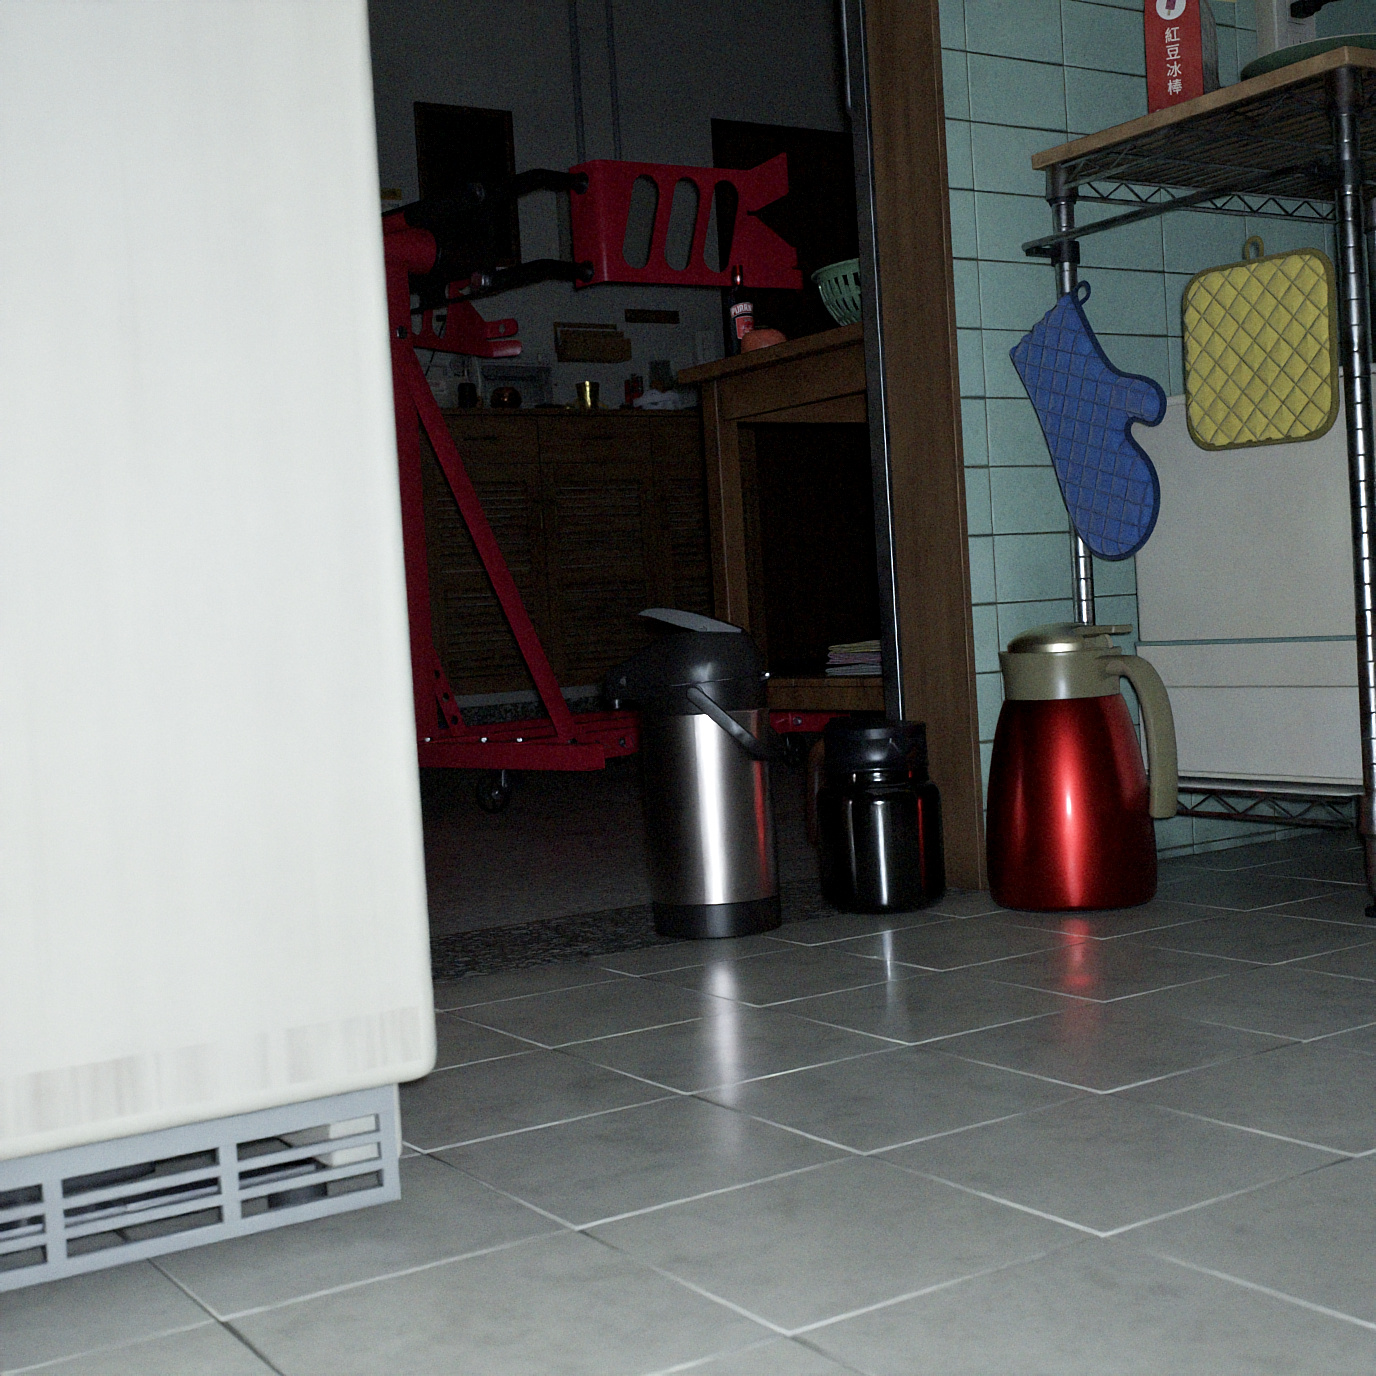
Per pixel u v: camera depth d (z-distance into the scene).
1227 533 2.044
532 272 3.533
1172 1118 1.201
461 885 2.515
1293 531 1.969
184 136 0.971
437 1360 0.876
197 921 0.974
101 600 0.948
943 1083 1.324
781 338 2.824
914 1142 1.183
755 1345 0.874
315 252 1.009
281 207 0.999
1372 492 1.846
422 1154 1.231
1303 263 1.830
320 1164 1.116
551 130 6.139
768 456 6.596
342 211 1.017
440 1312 0.937
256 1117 1.045
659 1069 1.416
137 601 0.958
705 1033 1.529
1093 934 1.865
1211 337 1.933
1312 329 1.827
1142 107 2.326
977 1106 1.258
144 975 0.959
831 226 6.737
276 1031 0.997
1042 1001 1.571
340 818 1.016
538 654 3.577
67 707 0.939
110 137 0.951
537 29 6.112
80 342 0.943
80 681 0.942
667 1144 1.212
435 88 5.919
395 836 1.033
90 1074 0.945
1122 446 2.043
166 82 0.966
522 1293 0.957
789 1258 0.985
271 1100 0.997
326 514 1.012
